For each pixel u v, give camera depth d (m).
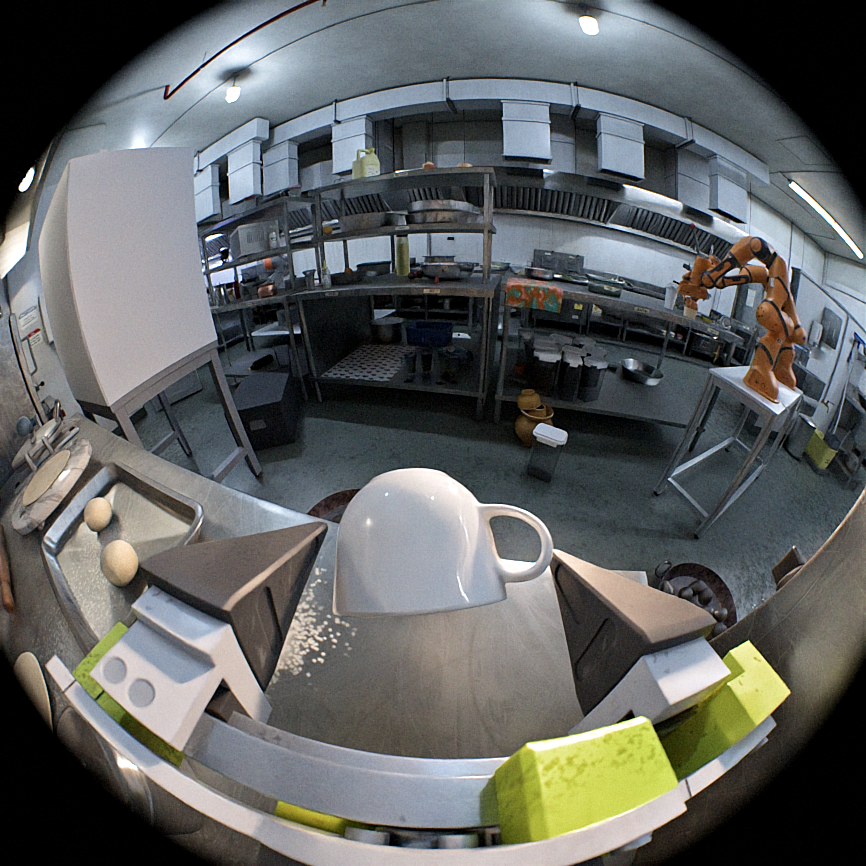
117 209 0.371
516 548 1.154
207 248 4.583
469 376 2.019
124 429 0.675
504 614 0.175
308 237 3.630
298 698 0.121
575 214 3.270
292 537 0.078
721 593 0.767
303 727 0.105
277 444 1.731
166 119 0.863
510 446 1.726
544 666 0.141
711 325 1.180
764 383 0.722
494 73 1.485
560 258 3.822
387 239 3.465
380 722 0.115
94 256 0.372
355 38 0.801
